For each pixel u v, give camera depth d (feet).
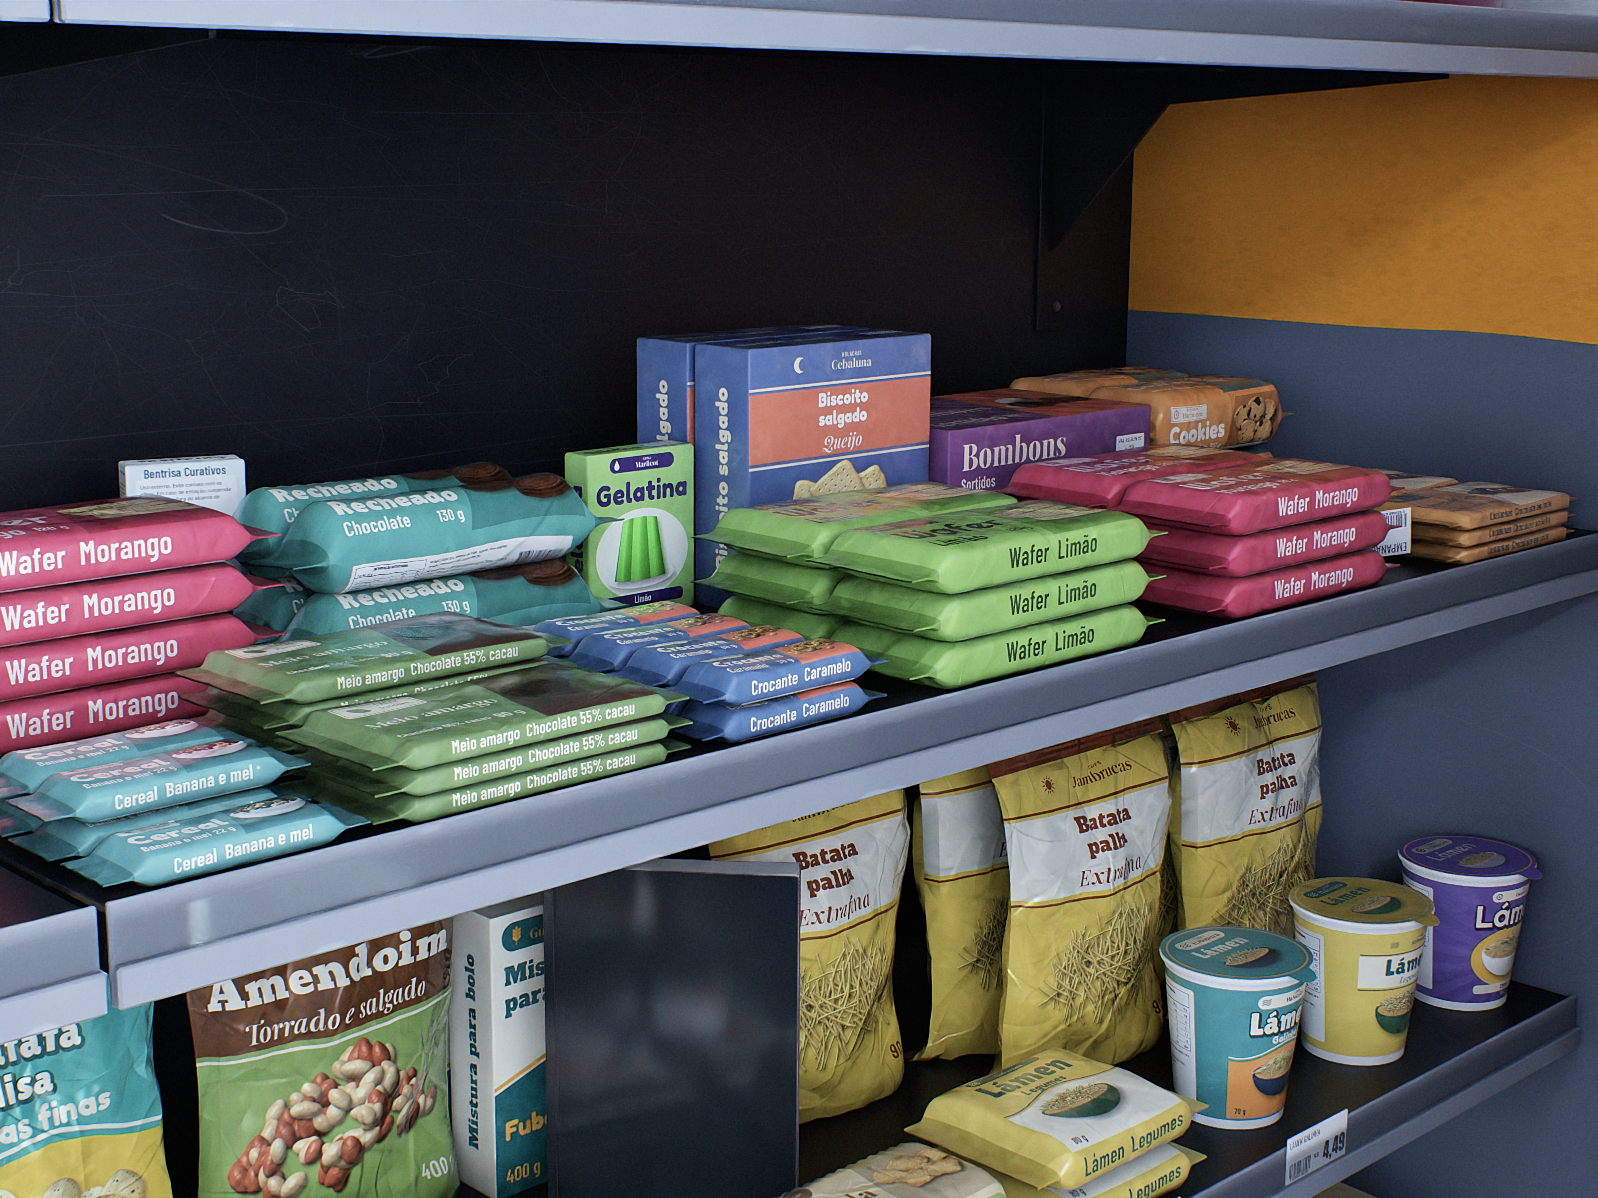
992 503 4.095
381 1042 4.089
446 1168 4.277
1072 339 5.912
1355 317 5.561
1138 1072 4.938
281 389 4.298
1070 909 4.768
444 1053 4.286
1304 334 5.672
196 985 2.711
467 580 3.823
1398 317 5.476
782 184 5.114
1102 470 4.444
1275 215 5.685
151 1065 3.807
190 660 3.428
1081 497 4.376
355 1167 4.096
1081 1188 4.187
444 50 4.436
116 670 3.344
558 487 3.918
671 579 4.258
